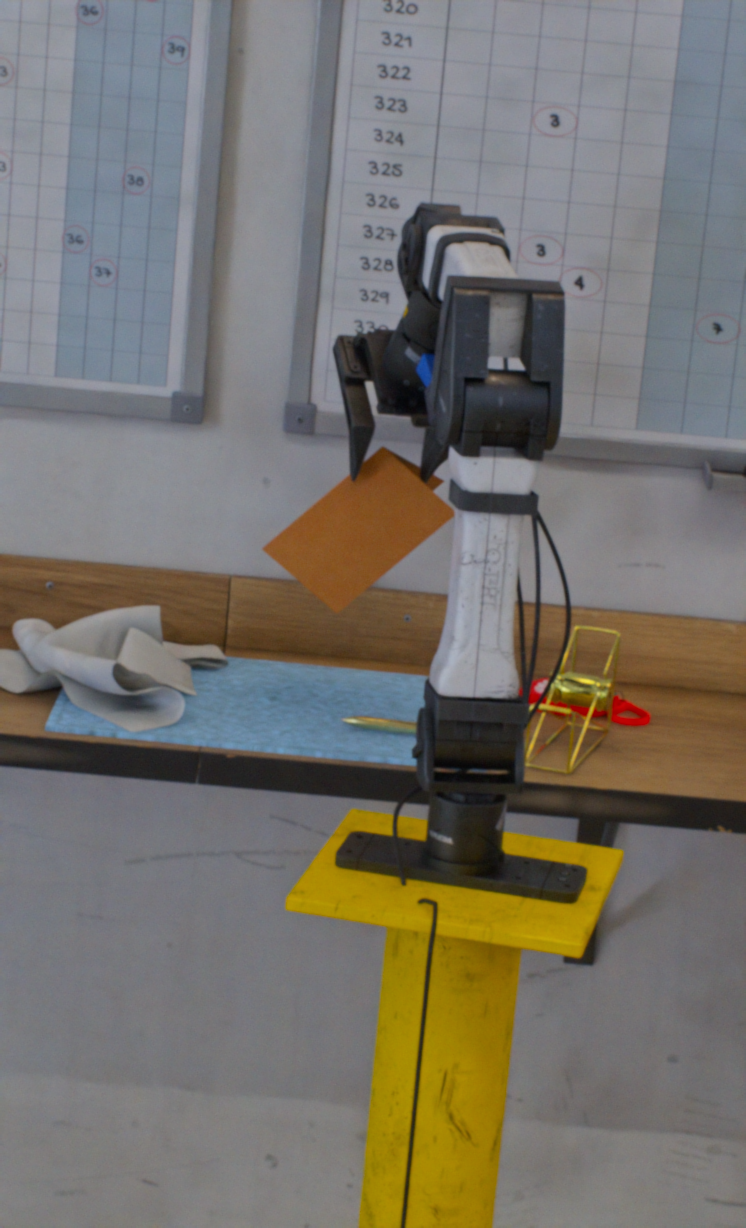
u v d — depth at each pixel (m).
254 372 3.050
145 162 2.984
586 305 3.009
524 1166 3.256
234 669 3.015
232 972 3.209
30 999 3.222
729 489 2.988
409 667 3.091
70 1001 3.222
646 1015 3.210
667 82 2.953
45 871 3.186
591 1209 3.267
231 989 3.214
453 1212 2.593
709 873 3.170
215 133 2.972
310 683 2.992
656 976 3.199
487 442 2.492
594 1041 3.219
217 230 3.015
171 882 3.186
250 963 3.206
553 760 2.840
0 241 3.007
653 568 3.090
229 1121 3.252
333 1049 3.228
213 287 3.030
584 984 3.203
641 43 2.944
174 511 3.087
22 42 2.958
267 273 3.025
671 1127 3.241
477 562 2.505
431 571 3.096
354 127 2.971
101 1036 3.231
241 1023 3.224
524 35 2.945
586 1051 3.222
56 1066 3.241
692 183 2.977
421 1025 2.445
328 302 3.014
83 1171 3.270
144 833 3.173
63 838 3.177
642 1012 3.210
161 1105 3.249
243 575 3.102
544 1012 3.212
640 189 2.979
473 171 2.979
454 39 2.948
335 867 2.558
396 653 3.100
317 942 3.199
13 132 2.980
